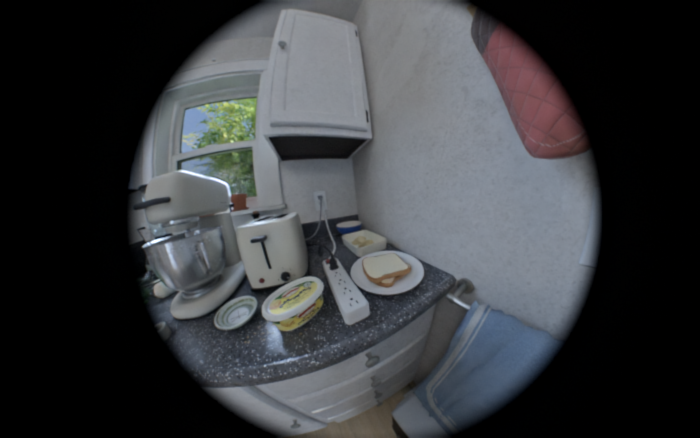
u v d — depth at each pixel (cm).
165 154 28.4
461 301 19.6
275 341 14.2
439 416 10.5
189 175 16.5
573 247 6.6
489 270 19.4
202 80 26.5
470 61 12.9
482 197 19.8
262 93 45.0
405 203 40.5
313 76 32.4
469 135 19.3
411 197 37.6
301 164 62.8
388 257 35.3
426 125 27.3
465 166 21.7
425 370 36.9
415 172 34.3
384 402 35.7
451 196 25.9
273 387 11.0
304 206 66.3
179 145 35.5
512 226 15.4
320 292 21.3
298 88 31.3
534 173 11.2
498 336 10.7
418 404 15.1
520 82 6.5
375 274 28.0
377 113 43.9
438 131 25.0
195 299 14.8
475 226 21.8
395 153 40.2
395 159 40.9
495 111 13.6
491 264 19.1
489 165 17.5
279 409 11.3
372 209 62.1
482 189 19.6
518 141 12.2
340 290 23.6
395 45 25.3
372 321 18.8
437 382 17.1
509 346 8.9
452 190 25.5
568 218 7.4
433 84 21.7
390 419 26.2
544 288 9.9
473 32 8.2
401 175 39.8
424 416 11.6
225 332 13.0
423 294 23.3
